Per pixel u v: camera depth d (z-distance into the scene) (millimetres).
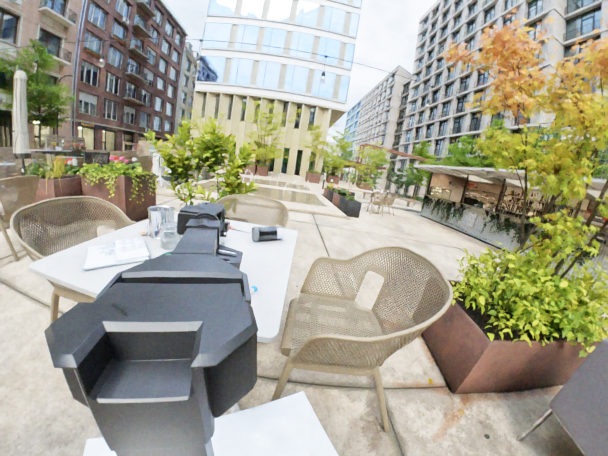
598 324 608
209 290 126
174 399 60
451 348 1074
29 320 811
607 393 365
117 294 99
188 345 81
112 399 52
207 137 1814
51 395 547
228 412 771
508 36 667
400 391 984
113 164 2578
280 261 751
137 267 135
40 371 608
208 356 65
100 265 474
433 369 1140
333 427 777
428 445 691
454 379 965
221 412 89
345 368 658
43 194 1896
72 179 2167
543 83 798
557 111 878
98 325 65
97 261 484
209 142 2119
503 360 838
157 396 59
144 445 57
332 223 4740
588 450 339
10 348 616
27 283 1056
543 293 859
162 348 77
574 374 516
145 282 131
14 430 362
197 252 188
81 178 2284
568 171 691
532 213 5889
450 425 776
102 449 223
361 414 848
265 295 536
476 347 886
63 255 477
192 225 254
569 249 667
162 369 72
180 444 63
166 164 2070
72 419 510
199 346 69
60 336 52
